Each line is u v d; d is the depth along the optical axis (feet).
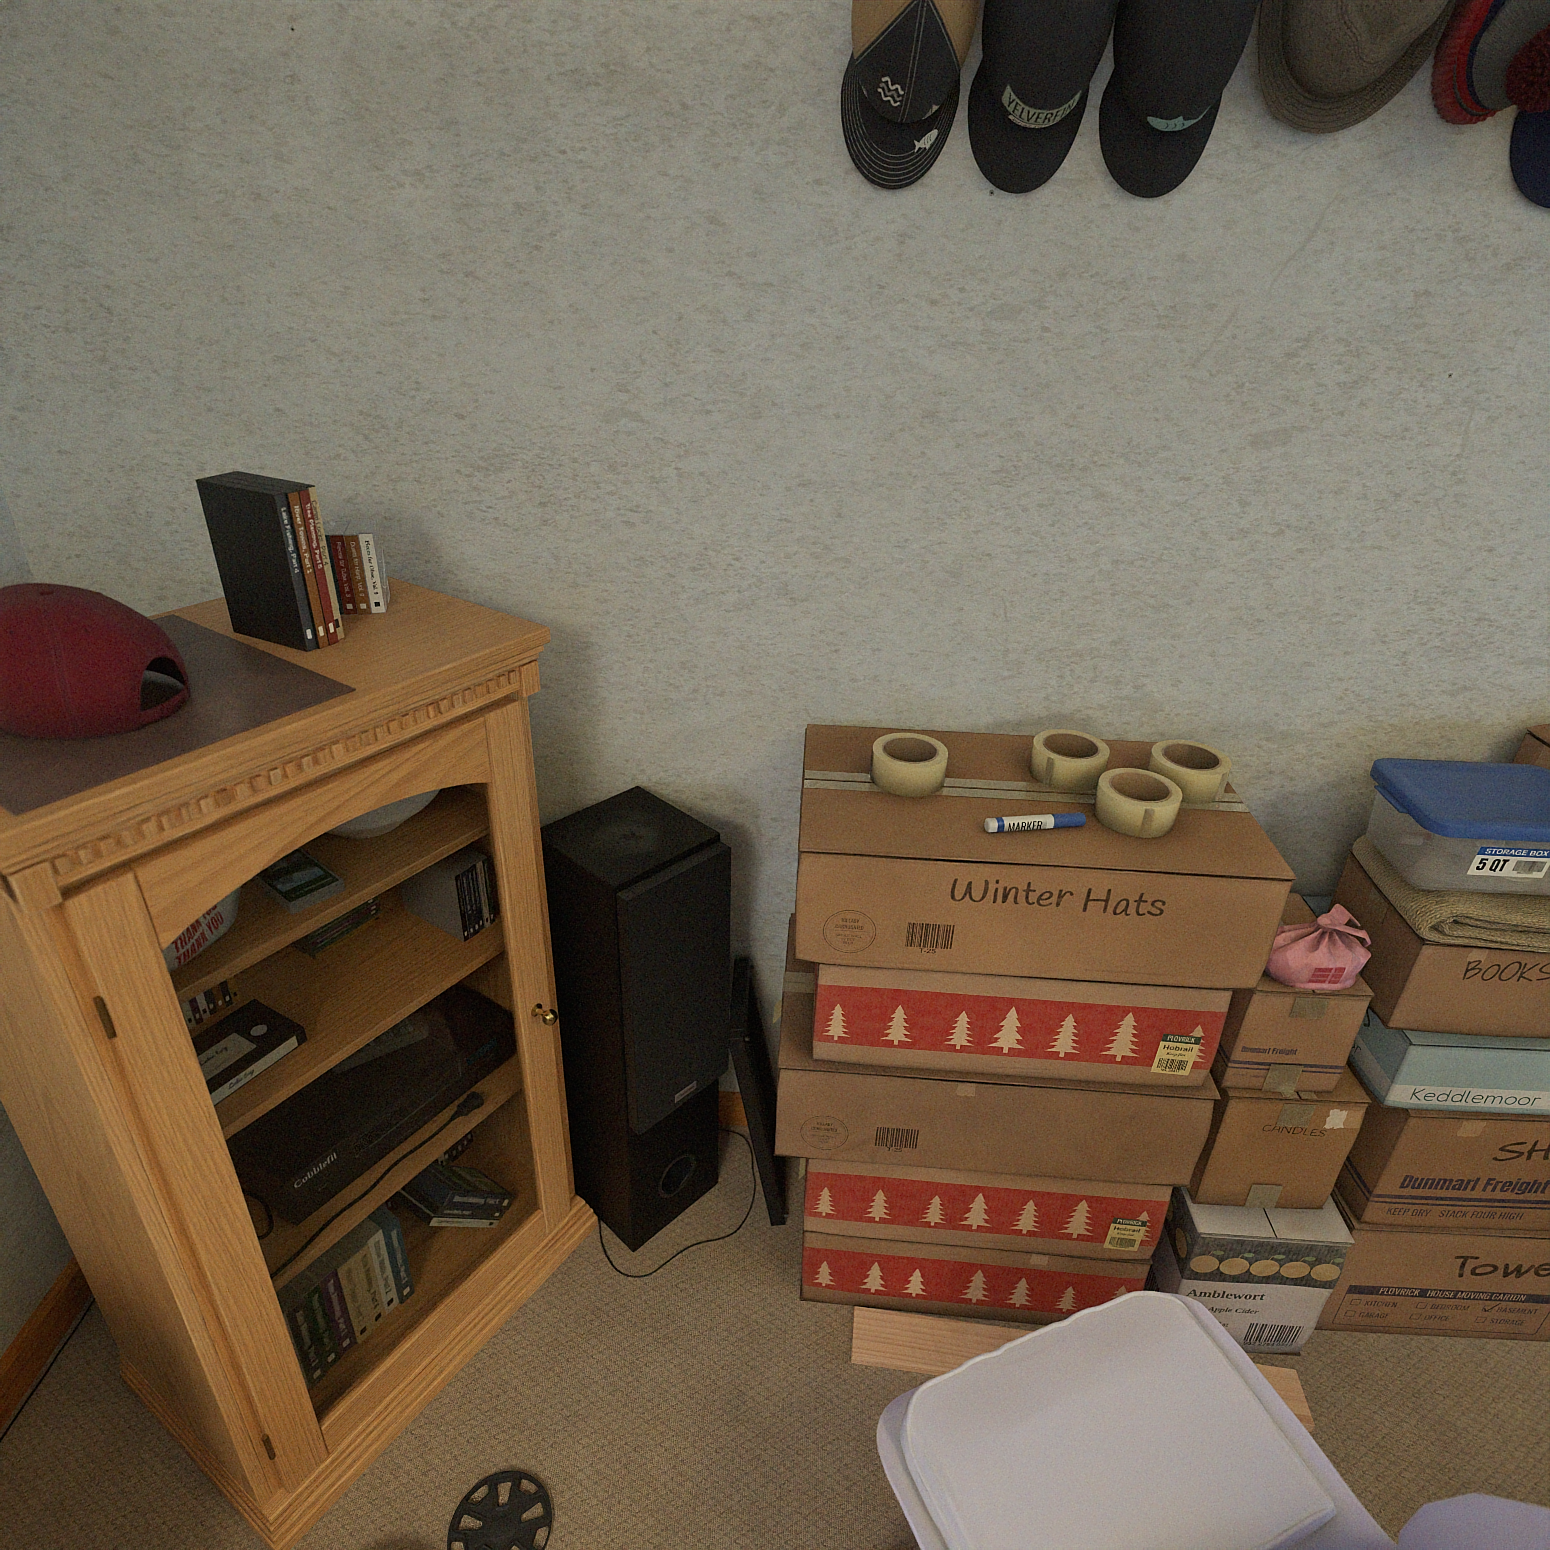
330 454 4.778
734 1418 5.214
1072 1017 4.605
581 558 5.001
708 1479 4.962
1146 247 4.294
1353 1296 5.588
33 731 3.188
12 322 4.527
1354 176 4.159
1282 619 5.089
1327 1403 5.393
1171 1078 4.749
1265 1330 5.508
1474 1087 4.870
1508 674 5.213
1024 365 4.528
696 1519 4.811
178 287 4.442
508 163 4.188
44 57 4.050
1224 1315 5.464
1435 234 4.255
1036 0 3.558
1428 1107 4.939
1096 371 4.535
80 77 4.079
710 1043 5.615
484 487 4.839
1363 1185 5.283
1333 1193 5.515
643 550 4.975
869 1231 5.413
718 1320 5.668
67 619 3.175
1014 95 3.773
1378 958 4.905
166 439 4.760
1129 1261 5.382
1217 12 3.544
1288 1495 3.531
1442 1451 5.208
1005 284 4.371
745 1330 5.623
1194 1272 5.302
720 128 4.113
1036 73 3.681
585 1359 5.455
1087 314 4.423
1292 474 4.741
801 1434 5.157
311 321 4.497
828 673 5.279
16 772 3.035
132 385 4.646
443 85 4.063
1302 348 4.476
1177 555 4.939
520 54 4.008
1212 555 4.936
